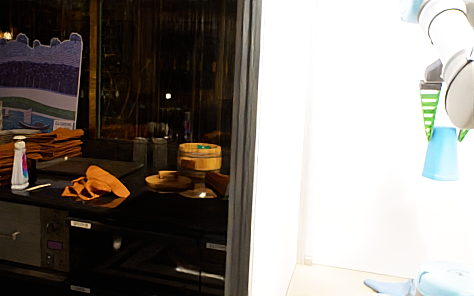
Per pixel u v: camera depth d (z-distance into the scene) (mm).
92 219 1412
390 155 1062
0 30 3902
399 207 1068
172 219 1312
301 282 1024
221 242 1272
